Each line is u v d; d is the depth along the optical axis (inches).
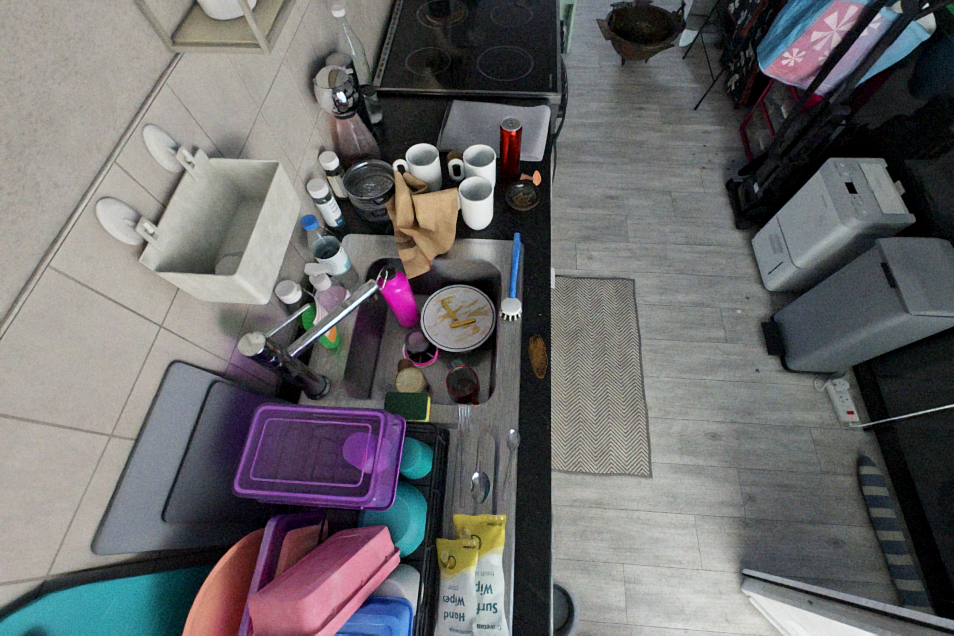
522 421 31.84
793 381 69.56
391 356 41.38
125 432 20.07
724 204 86.68
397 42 52.86
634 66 107.51
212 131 24.78
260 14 22.36
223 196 25.01
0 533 15.18
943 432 53.35
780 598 48.84
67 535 17.58
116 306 19.26
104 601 18.16
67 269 17.02
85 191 17.84
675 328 74.26
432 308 40.55
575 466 63.95
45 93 16.13
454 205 37.86
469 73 49.82
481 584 25.97
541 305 36.29
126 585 19.07
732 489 62.33
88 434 18.26
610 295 77.23
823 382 69.39
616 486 62.80
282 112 32.11
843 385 66.61
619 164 92.25
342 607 19.98
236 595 22.44
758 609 54.47
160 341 21.81
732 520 60.48
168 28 21.62
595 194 88.50
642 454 64.56
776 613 51.79
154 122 20.76
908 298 49.47
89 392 18.19
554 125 51.65
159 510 21.28
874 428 63.95
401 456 26.00
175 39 21.48
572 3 99.57
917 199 58.38
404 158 44.53
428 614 26.44
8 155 15.05
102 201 18.16
